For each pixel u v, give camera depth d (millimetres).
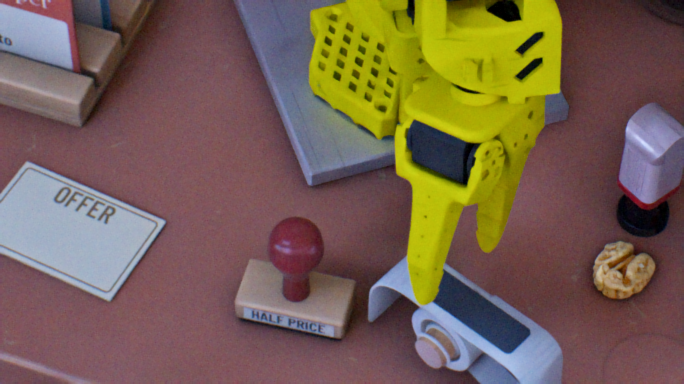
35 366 985
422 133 909
